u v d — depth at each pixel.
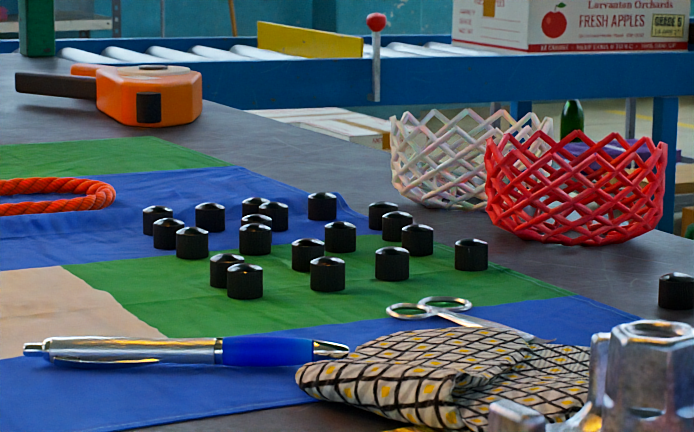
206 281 0.867
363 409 0.652
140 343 0.703
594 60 3.228
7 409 0.647
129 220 1.013
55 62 2.054
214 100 2.888
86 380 0.687
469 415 0.615
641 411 0.529
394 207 1.001
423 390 0.608
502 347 0.705
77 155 1.296
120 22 7.117
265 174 1.214
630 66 3.268
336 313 0.800
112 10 7.092
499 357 0.687
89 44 3.312
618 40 3.392
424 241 0.928
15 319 0.786
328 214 1.031
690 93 3.345
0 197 1.111
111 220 1.009
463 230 1.009
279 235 0.987
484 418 0.611
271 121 1.508
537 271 0.897
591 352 0.597
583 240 0.944
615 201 0.934
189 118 1.485
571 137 1.026
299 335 0.759
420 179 1.051
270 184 1.166
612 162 1.020
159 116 1.442
